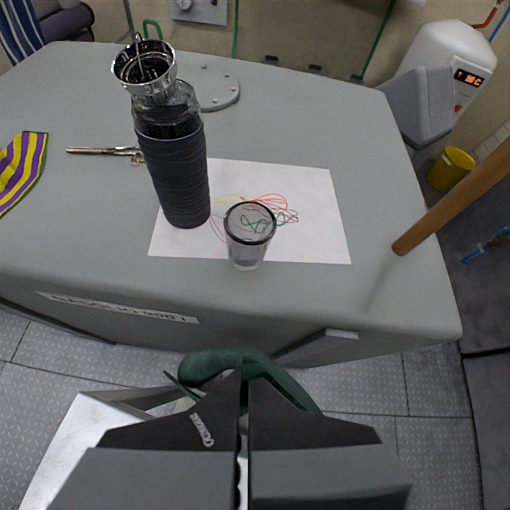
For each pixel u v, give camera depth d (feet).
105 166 1.259
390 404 3.276
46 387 2.824
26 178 1.150
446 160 5.212
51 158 1.243
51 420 2.663
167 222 1.131
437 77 2.758
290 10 4.083
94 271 0.968
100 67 1.796
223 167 1.363
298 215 1.259
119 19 4.366
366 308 1.049
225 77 1.836
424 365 3.613
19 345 3.001
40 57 1.825
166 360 3.202
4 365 2.851
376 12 3.904
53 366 2.954
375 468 0.167
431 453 3.005
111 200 1.154
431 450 3.025
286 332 1.246
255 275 1.058
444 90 2.927
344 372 3.424
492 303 3.348
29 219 1.043
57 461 0.603
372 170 1.542
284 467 0.169
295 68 5.002
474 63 3.146
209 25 4.427
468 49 3.058
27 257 0.955
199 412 0.242
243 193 1.284
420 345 1.223
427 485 2.805
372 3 3.791
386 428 3.115
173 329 1.576
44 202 1.099
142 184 1.228
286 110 1.765
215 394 0.286
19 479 2.301
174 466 0.166
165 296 0.981
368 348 1.428
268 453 0.181
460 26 3.103
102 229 1.069
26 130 1.335
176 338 1.961
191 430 0.210
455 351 3.790
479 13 3.482
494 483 2.639
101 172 1.235
